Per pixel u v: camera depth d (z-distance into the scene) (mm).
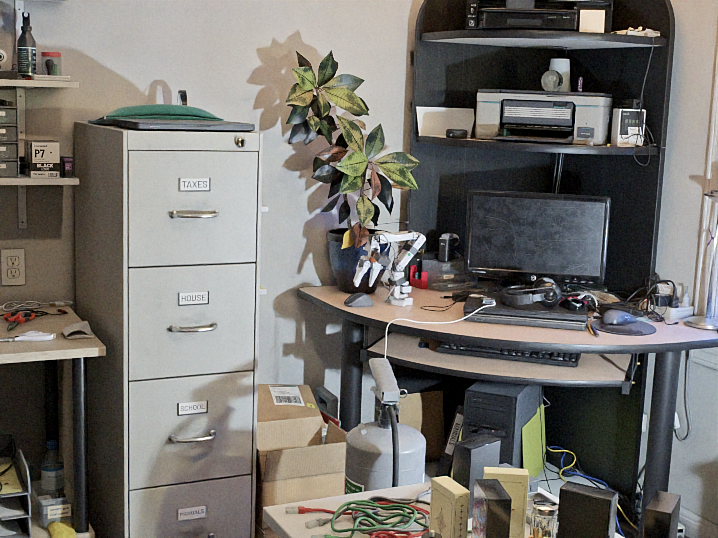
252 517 2903
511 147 3274
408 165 3431
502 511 1530
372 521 1711
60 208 3196
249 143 2712
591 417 3630
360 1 3529
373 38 3575
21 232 3155
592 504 1554
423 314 3214
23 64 2987
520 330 3039
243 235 2748
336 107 3556
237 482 2863
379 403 3836
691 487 3393
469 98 3692
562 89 3454
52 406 3189
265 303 3561
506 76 3746
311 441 3164
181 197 2654
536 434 3624
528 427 3526
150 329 2677
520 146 3263
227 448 2832
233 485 2859
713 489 3303
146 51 3233
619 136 3348
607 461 3559
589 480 3603
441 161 3684
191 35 3288
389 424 2466
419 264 3715
